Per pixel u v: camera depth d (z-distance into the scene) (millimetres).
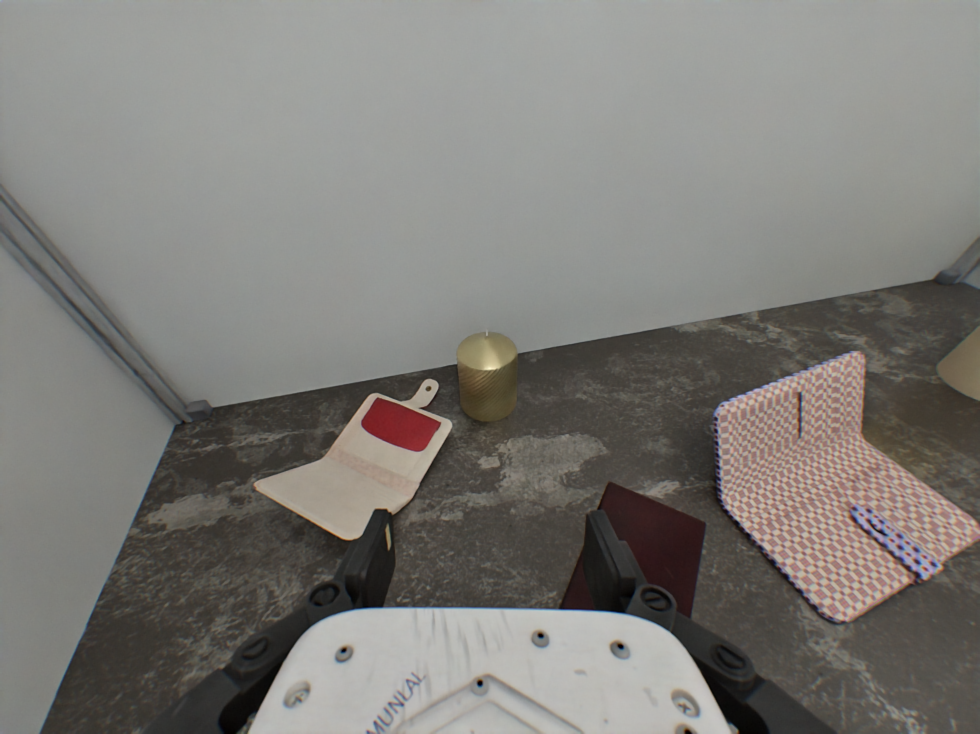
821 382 368
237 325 419
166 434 452
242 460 429
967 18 362
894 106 406
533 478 398
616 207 418
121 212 326
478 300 463
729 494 363
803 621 300
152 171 311
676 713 78
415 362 509
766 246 500
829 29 344
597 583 148
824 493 366
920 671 275
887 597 309
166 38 263
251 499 395
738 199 443
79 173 302
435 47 296
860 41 356
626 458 410
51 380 327
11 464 286
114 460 375
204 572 345
